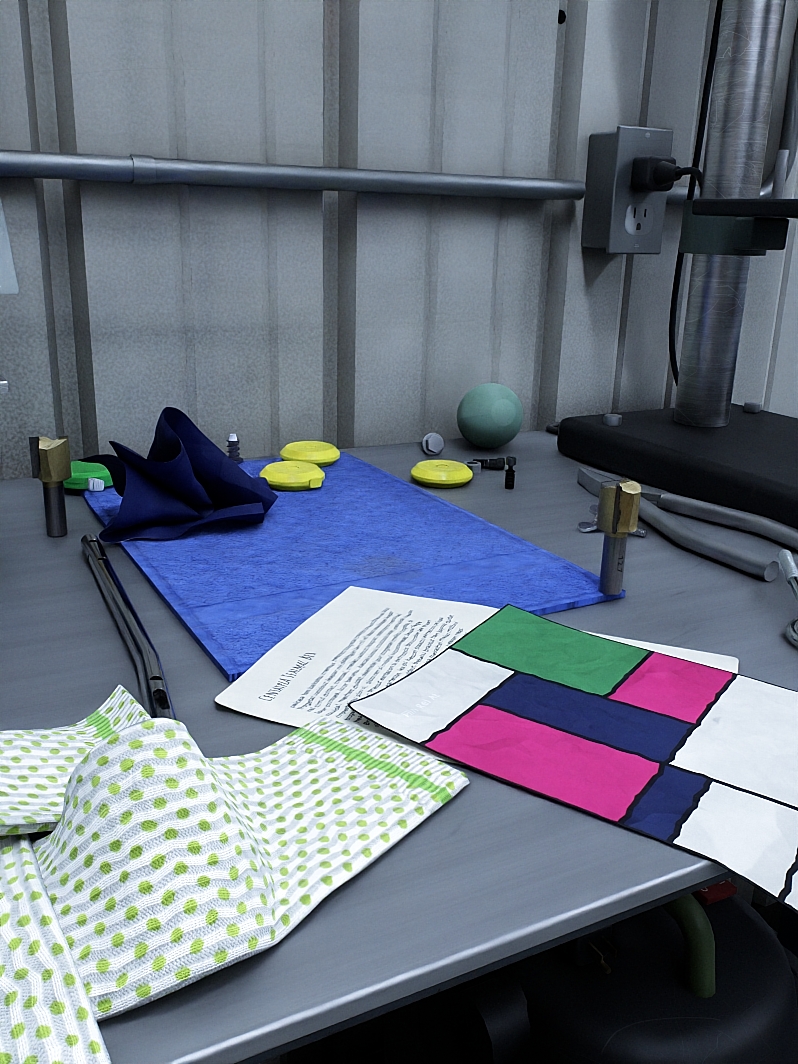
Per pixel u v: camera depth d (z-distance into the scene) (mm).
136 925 265
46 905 275
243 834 296
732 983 720
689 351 845
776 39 763
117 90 720
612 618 529
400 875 319
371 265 856
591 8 885
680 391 861
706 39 958
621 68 919
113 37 709
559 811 356
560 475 818
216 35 741
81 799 289
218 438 835
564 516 706
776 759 393
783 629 521
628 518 532
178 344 796
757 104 773
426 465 784
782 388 1148
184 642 484
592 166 925
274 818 337
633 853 334
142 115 733
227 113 762
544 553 615
